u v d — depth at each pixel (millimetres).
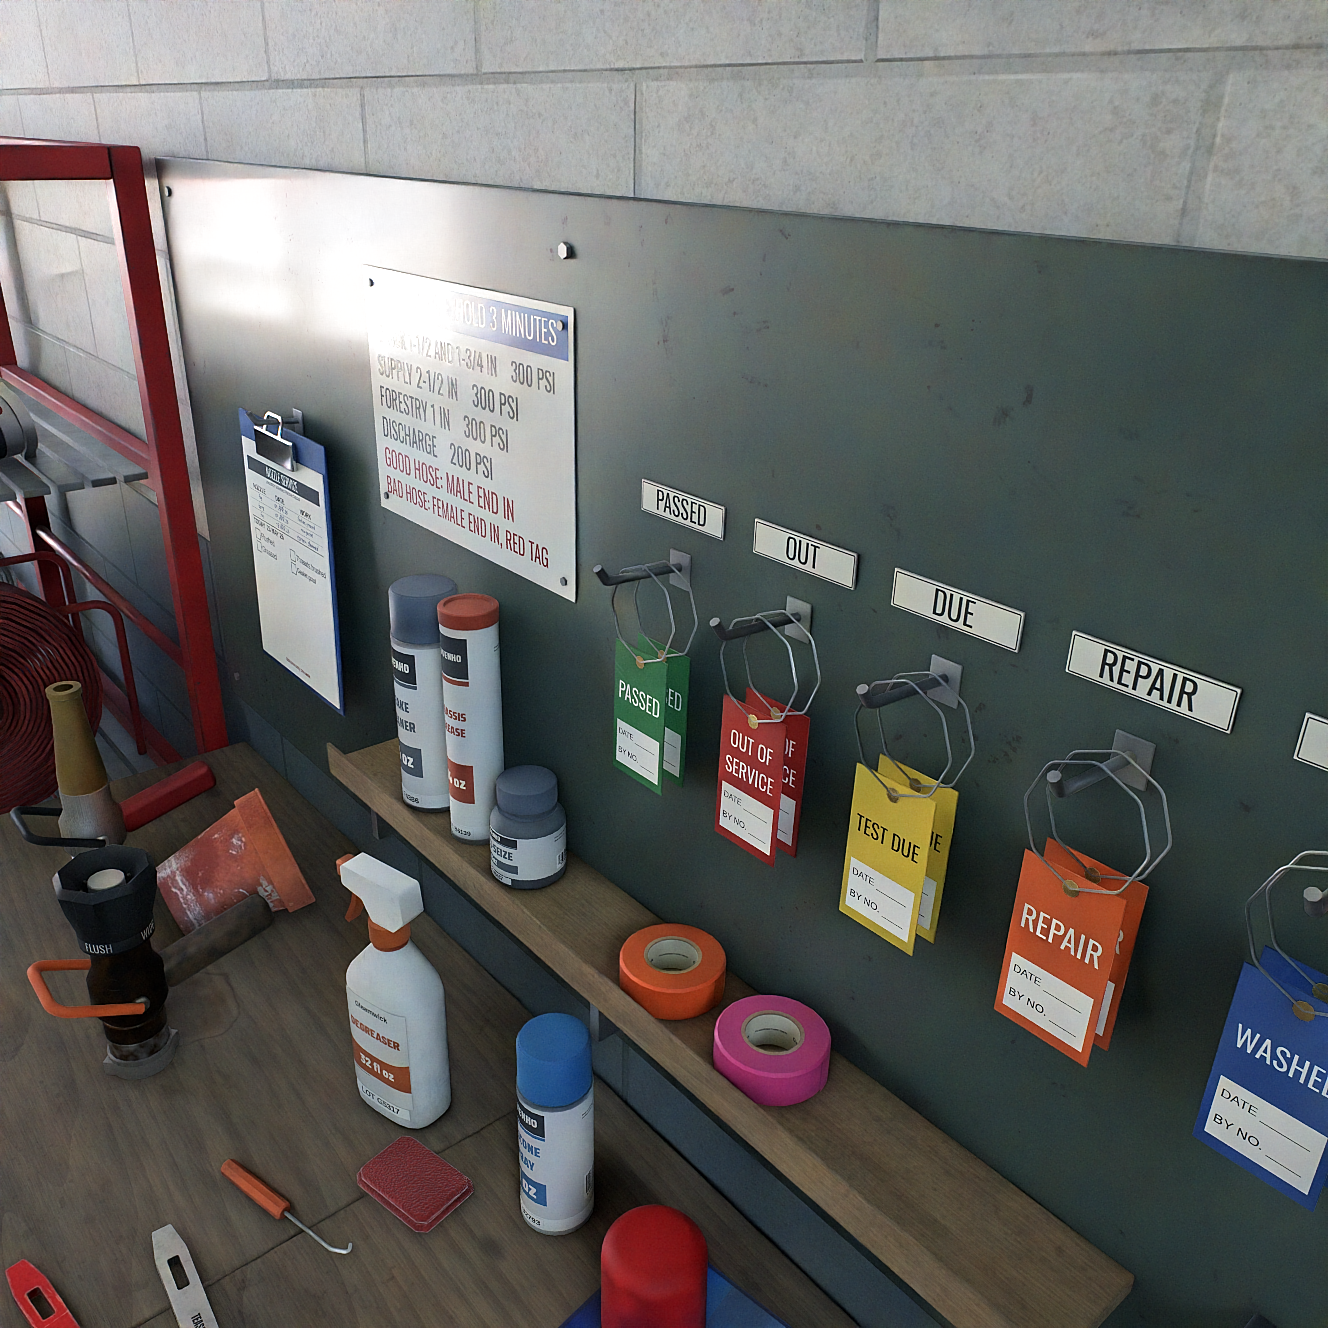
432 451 1100
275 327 1309
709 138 759
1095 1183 703
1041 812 664
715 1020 889
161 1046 1195
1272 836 562
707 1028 880
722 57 733
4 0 1844
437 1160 1077
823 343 700
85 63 1631
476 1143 1121
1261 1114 561
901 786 692
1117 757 600
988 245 599
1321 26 481
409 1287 981
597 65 824
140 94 1502
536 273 905
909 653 710
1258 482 525
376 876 1058
